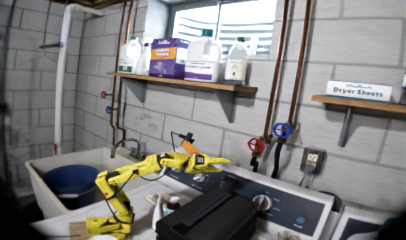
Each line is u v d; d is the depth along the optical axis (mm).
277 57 782
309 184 783
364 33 680
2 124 1486
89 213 617
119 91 1369
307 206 630
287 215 640
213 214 491
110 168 1346
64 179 1115
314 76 779
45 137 1778
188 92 1135
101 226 490
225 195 576
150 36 1404
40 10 1573
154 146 1291
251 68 925
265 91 888
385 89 519
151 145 1307
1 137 1484
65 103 1887
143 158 1221
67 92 1887
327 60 753
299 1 806
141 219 628
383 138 649
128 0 1453
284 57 843
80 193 955
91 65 1763
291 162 824
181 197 789
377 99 529
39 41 1623
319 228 578
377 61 661
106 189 483
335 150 735
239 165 956
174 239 417
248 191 739
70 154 1196
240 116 956
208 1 1306
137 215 646
